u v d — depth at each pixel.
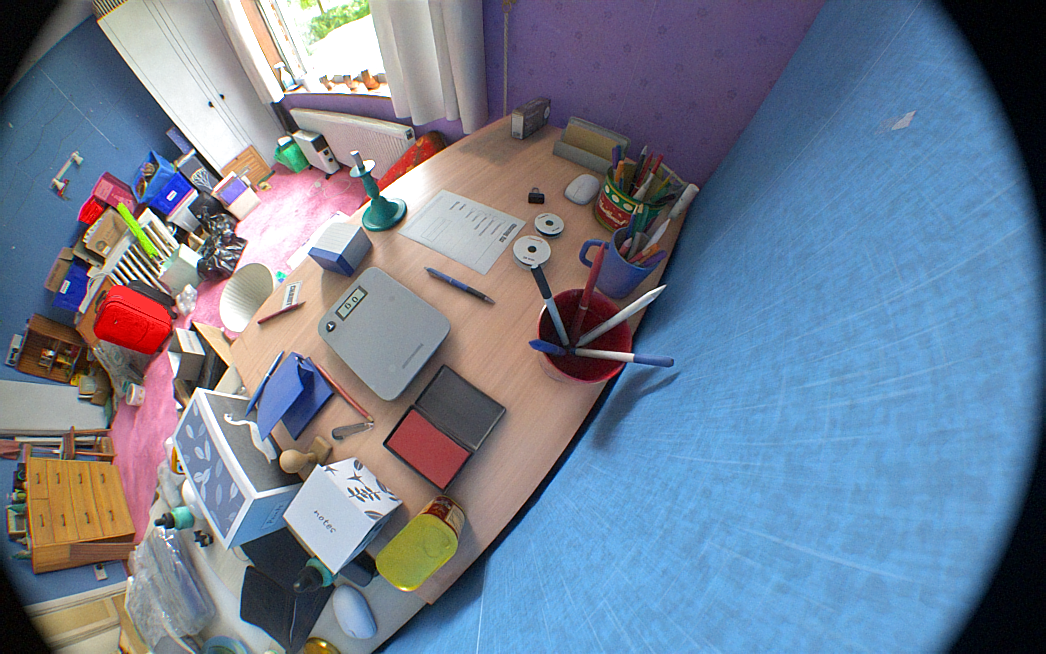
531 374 0.345
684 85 0.329
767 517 0.050
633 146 0.540
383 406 0.326
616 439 0.225
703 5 0.167
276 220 1.529
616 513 0.140
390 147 1.077
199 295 1.289
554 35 0.386
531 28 0.392
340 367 0.345
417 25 0.410
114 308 0.608
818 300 0.073
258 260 1.380
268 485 0.219
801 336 0.078
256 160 1.653
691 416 0.140
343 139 1.258
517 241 0.404
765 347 0.103
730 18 0.158
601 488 0.183
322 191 1.618
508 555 0.225
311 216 1.508
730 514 0.067
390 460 0.300
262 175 1.792
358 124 1.027
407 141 0.969
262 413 0.254
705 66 0.267
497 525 0.272
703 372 0.156
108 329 0.598
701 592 0.051
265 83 0.994
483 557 0.277
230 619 0.163
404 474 0.294
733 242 0.207
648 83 0.376
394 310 0.353
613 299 0.388
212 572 0.199
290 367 0.291
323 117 1.137
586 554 0.130
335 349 0.331
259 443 0.267
